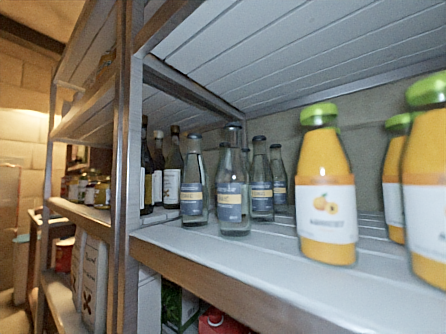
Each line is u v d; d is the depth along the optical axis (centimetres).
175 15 23.2
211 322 31.7
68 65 83.9
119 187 31.4
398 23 27.7
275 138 59.6
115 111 33.0
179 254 19.9
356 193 44.8
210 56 34.4
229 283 15.3
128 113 29.4
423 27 28.6
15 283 143.3
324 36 30.0
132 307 28.0
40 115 182.7
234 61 36.0
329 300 11.4
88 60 80.7
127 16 31.7
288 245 21.0
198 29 28.2
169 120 70.5
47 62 189.4
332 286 12.9
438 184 11.9
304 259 17.4
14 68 169.9
